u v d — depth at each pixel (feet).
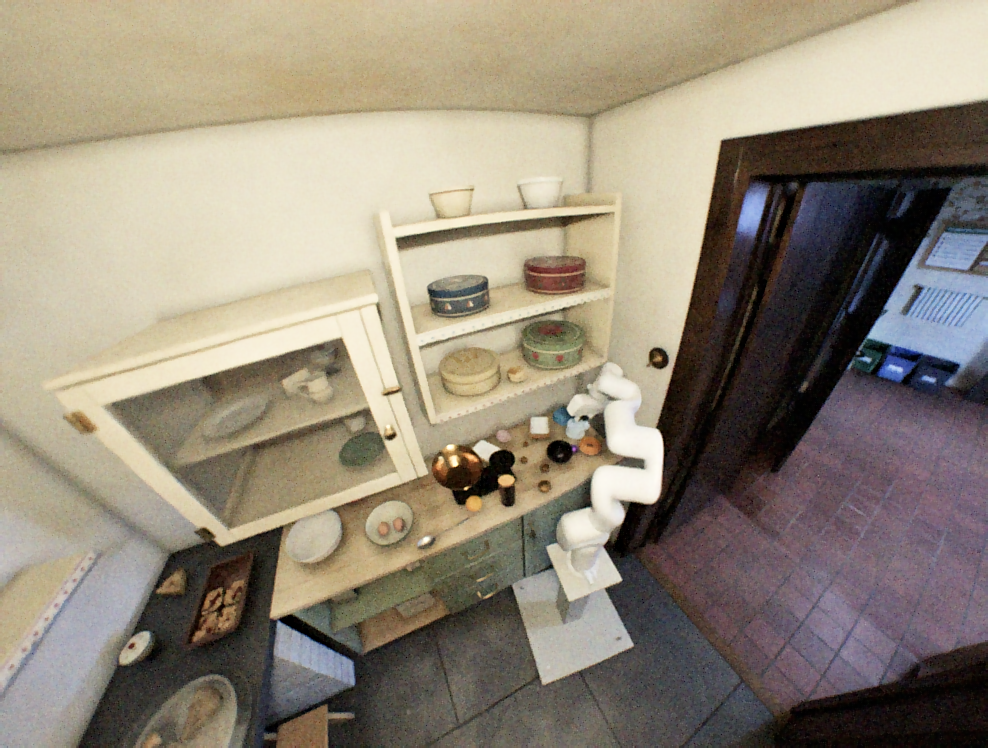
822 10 1.110
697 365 2.817
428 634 4.334
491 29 1.305
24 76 0.906
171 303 2.220
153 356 1.431
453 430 4.342
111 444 1.480
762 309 2.652
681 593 4.416
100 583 2.319
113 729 1.799
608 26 1.321
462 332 2.686
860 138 1.308
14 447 1.999
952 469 5.321
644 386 3.658
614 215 2.815
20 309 1.741
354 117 2.221
